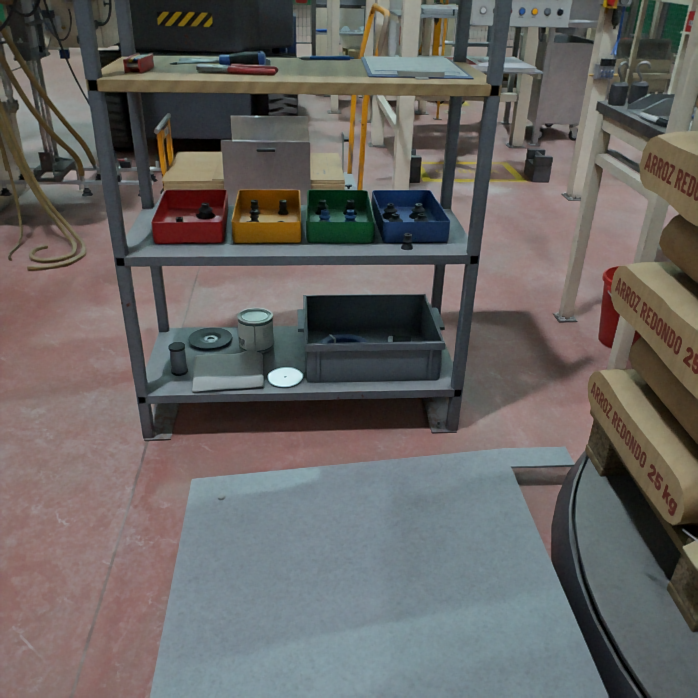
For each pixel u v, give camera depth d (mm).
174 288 2618
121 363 2133
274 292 2609
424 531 1471
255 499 1592
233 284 2663
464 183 3947
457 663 1197
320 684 1179
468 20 1664
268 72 1438
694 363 1153
